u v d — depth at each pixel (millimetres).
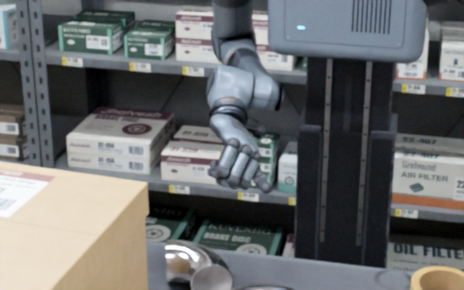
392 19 1358
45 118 2354
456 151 2292
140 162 2398
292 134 2752
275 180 2388
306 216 1727
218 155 2352
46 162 2403
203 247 1193
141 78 2790
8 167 1134
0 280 866
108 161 2418
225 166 1199
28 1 2252
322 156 1674
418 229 2779
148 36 2261
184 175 2360
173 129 2624
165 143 2546
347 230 1719
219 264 1151
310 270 1250
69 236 956
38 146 2390
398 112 2654
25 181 1093
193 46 2244
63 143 2617
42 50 2283
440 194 2231
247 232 2651
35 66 2304
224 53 1610
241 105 1302
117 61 2255
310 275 1237
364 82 1610
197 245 1197
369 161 1657
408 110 2645
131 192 1068
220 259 1168
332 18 1377
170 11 2689
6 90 2907
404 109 2647
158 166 2464
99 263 968
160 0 2683
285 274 1238
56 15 2718
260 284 1104
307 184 1702
